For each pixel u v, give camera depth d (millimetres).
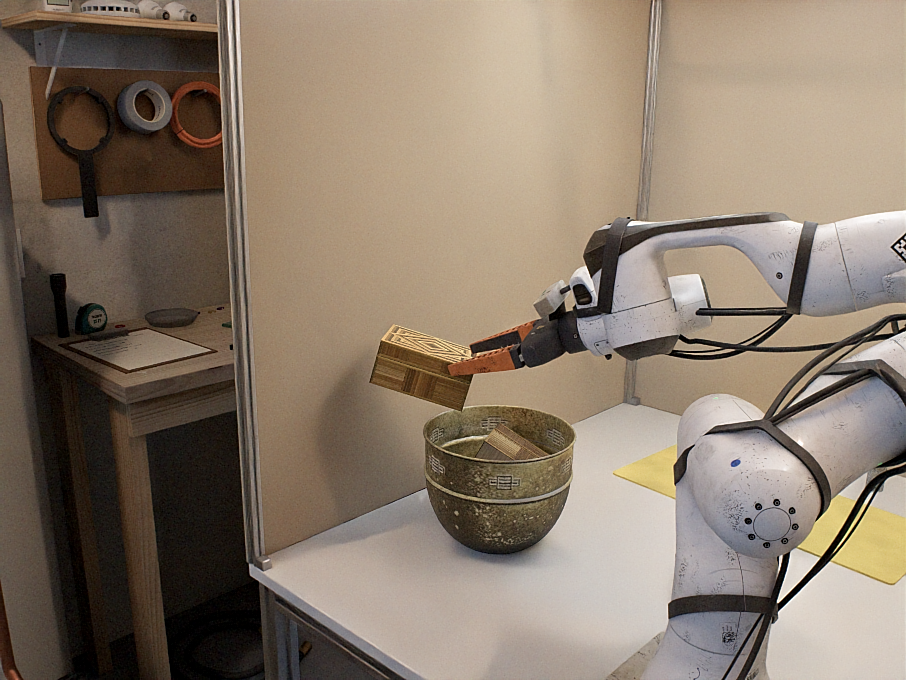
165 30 1856
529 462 1265
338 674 2154
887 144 1594
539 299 1189
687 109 1869
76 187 1938
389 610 1211
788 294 974
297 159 1249
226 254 2288
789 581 1299
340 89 1281
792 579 1305
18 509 1429
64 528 2099
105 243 2035
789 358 1813
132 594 1832
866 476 1690
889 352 807
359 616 1195
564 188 1756
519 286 1708
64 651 1610
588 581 1296
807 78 1675
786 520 743
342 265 1354
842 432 786
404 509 1525
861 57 1595
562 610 1218
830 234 950
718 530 773
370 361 1442
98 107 1937
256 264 1232
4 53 1780
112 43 1946
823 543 1409
